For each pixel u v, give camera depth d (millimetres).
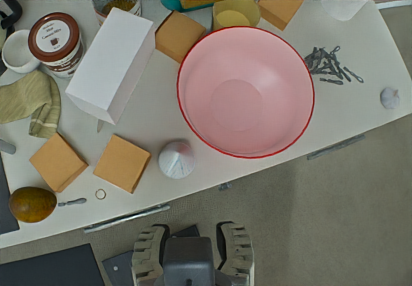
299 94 688
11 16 655
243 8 760
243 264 207
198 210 1580
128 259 1487
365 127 765
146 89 728
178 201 1579
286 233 1599
